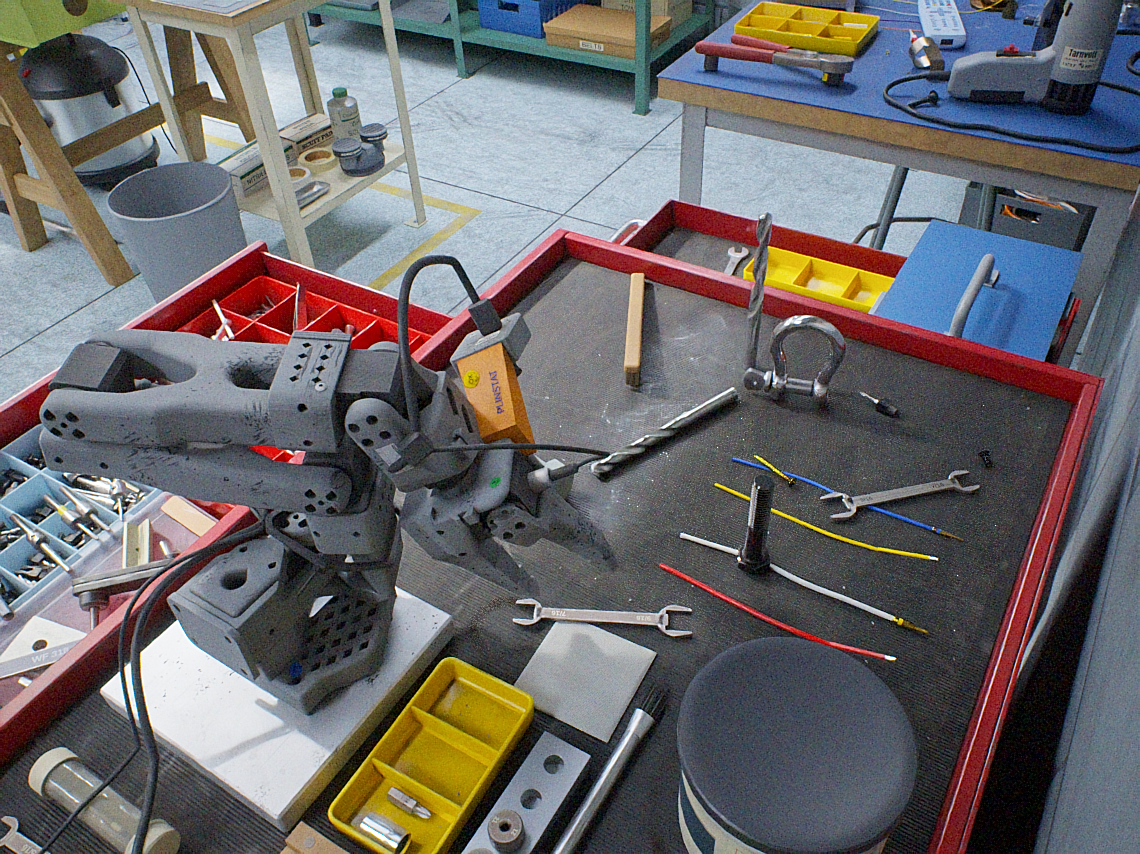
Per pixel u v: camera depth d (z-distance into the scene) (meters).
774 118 1.333
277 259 1.022
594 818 0.458
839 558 0.572
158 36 4.348
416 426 0.412
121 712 0.507
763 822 0.374
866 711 0.408
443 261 0.464
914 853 0.438
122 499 0.780
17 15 2.180
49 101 2.948
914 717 0.490
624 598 0.557
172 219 2.216
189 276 2.332
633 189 3.031
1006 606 0.542
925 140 1.238
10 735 0.495
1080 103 1.210
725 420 0.671
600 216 2.911
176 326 0.967
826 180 3.016
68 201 2.593
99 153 2.783
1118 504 0.639
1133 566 0.495
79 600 0.693
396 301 0.952
